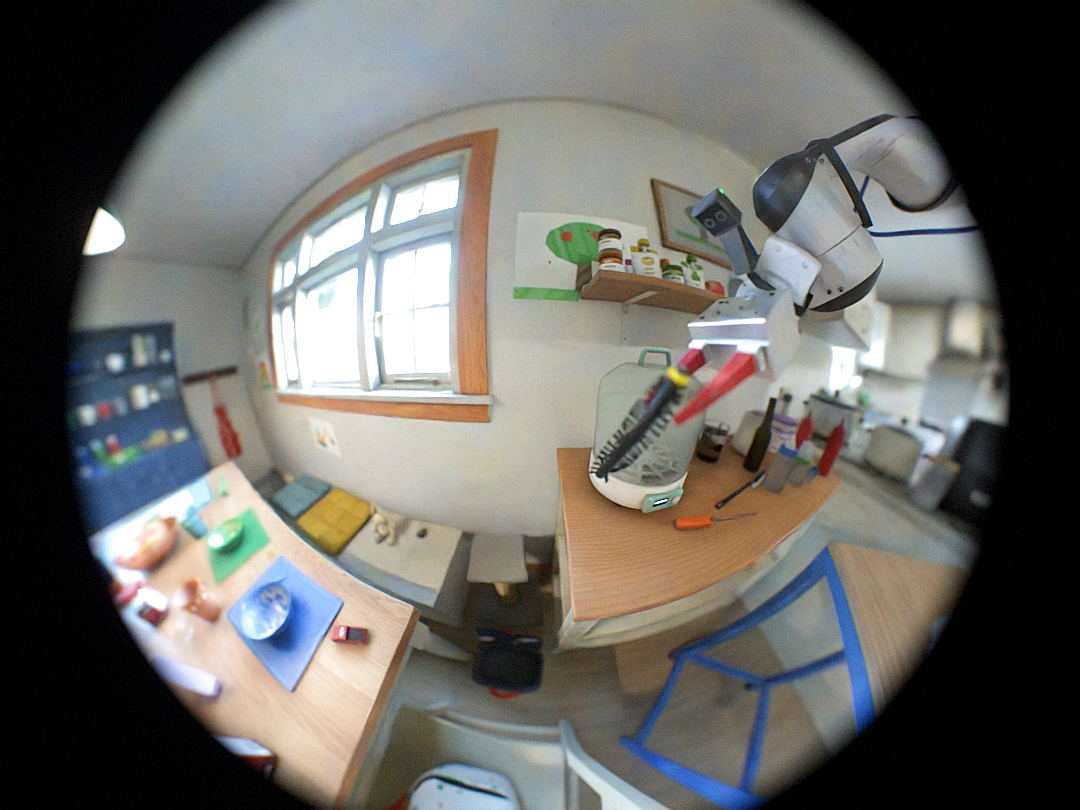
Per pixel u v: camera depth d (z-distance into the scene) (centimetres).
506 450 64.3
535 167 40.1
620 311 52.2
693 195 36.7
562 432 62.0
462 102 24.8
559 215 45.1
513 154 38.4
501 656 35.5
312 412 66.4
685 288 31.6
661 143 31.5
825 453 18.9
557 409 60.1
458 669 26.6
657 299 42.0
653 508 29.6
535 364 57.0
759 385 54.8
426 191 47.5
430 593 39.3
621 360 55.7
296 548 18.1
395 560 47.9
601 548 25.7
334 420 66.1
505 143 36.6
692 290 31.6
